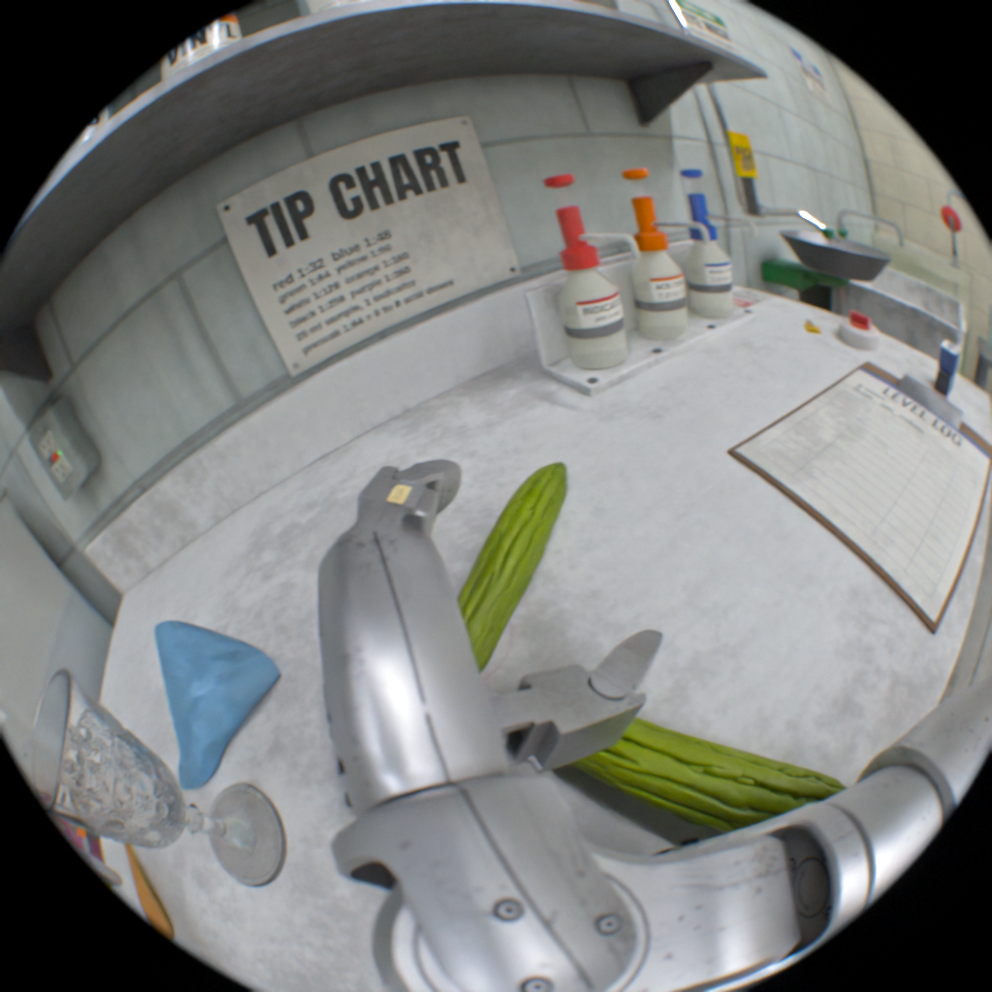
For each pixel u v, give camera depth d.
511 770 0.167
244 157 0.261
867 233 0.907
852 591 0.167
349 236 0.381
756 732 0.140
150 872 0.090
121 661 0.294
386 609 0.089
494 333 0.512
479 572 0.228
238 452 0.429
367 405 0.485
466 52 0.222
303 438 0.465
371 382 0.472
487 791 0.060
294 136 0.275
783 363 0.367
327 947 0.083
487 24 0.160
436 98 0.313
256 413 0.420
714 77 0.277
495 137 0.377
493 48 0.221
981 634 0.448
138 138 0.095
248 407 0.431
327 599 0.095
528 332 0.533
